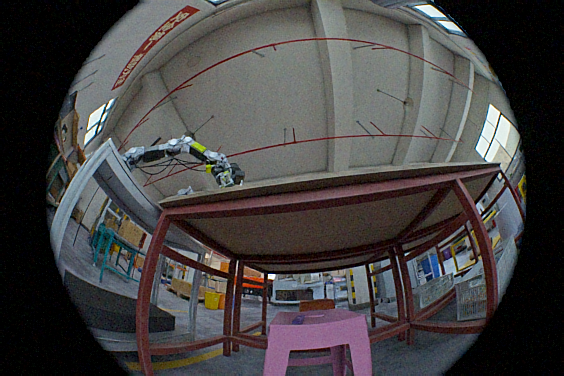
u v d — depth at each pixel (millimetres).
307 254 798
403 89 2000
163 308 774
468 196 178
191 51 1453
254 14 1036
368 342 169
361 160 3941
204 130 3168
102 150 132
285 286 3957
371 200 320
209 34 1242
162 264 677
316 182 330
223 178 520
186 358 207
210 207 377
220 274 667
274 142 3587
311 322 260
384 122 2863
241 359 388
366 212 441
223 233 590
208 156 591
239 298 771
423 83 1355
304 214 443
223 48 1611
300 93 2566
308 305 833
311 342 202
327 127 3186
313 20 1155
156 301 476
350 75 1664
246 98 2630
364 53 1608
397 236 677
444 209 473
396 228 585
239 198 375
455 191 238
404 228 602
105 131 1468
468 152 1915
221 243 713
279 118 3058
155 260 309
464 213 190
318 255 779
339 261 1081
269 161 4086
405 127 2686
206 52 1590
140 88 1599
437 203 345
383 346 345
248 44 1632
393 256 726
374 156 3777
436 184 262
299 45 1694
